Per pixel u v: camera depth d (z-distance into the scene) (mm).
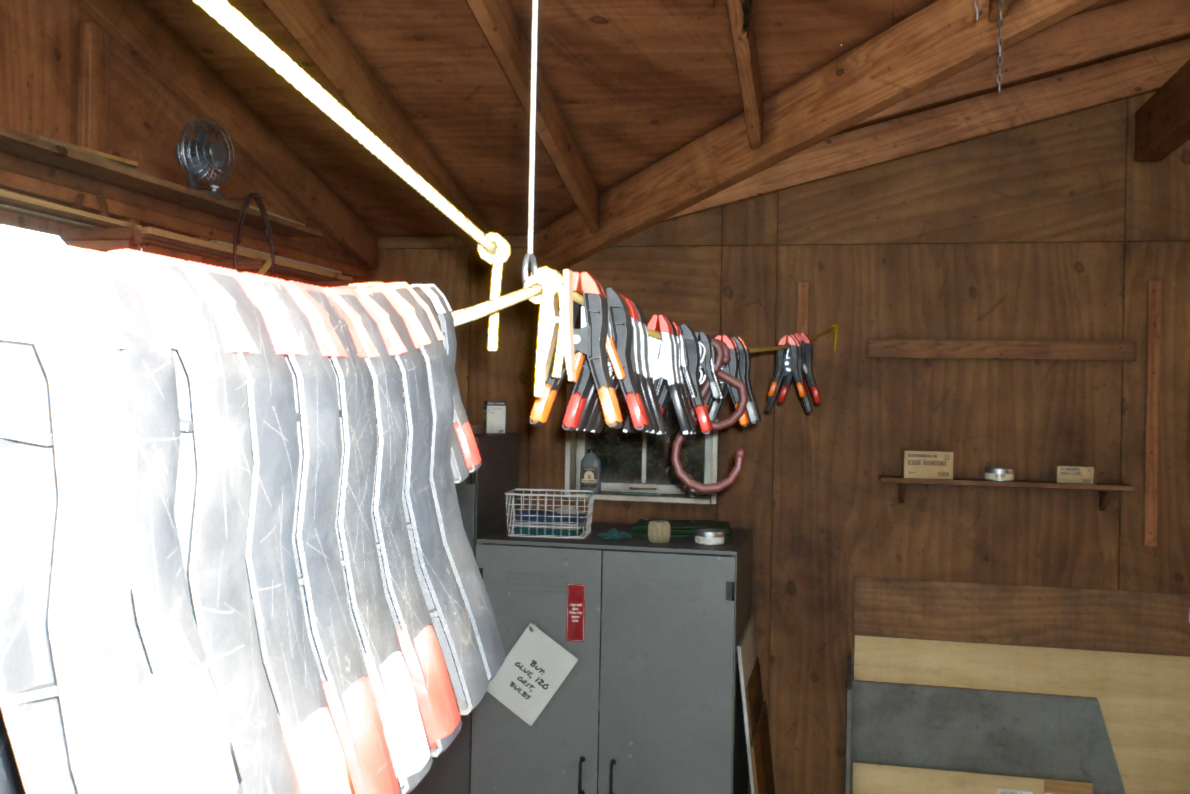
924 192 4222
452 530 555
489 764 3842
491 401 4461
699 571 3692
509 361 4567
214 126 3515
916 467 4093
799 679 4307
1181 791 3753
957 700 3820
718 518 4379
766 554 4338
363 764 393
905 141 3940
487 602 572
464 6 3020
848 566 4271
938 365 4206
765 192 4045
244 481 342
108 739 267
